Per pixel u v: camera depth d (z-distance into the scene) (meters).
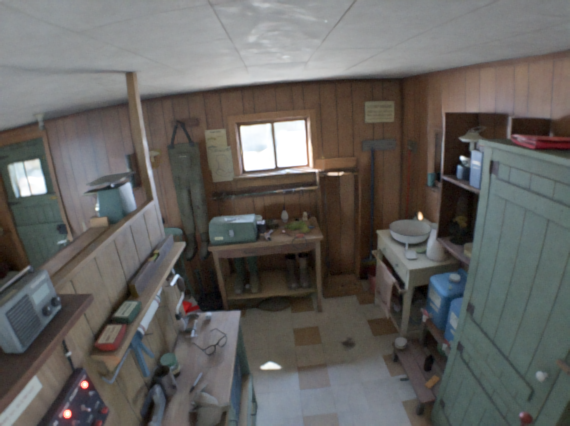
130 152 2.733
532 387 0.822
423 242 2.319
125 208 1.220
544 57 1.046
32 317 0.446
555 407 0.726
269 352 2.377
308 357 2.292
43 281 0.499
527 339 0.868
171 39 0.785
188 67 1.302
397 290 2.198
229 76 1.819
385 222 3.109
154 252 1.221
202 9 0.583
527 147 0.863
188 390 1.100
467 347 1.262
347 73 2.157
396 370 2.059
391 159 2.897
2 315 0.381
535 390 0.808
